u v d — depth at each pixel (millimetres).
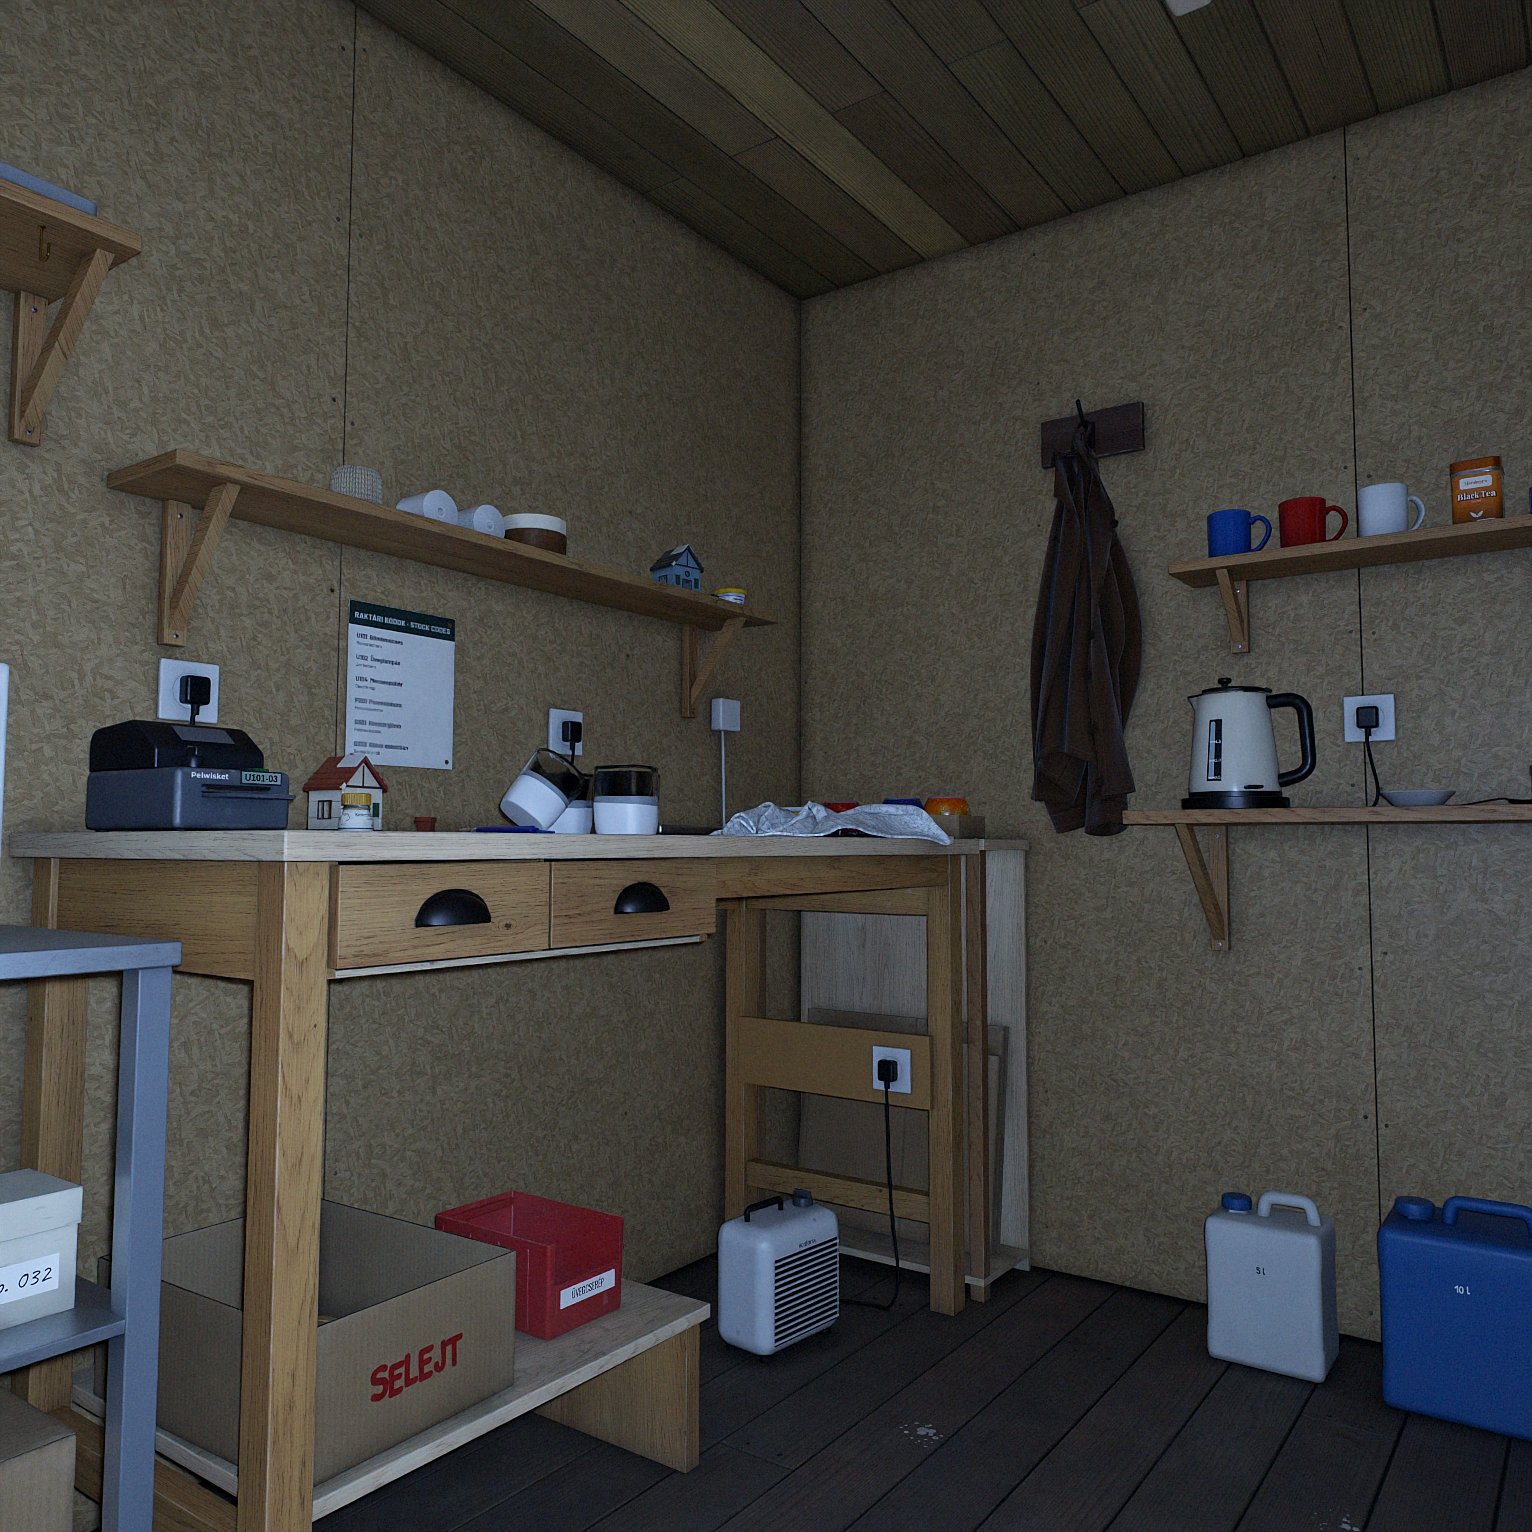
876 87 2134
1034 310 2603
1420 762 2115
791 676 2882
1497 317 2085
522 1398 1409
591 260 2364
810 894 2484
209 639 1690
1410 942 2109
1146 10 1937
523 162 2224
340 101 1902
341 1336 1241
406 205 2000
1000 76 2103
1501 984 2025
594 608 2333
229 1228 1561
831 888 1955
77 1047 1458
